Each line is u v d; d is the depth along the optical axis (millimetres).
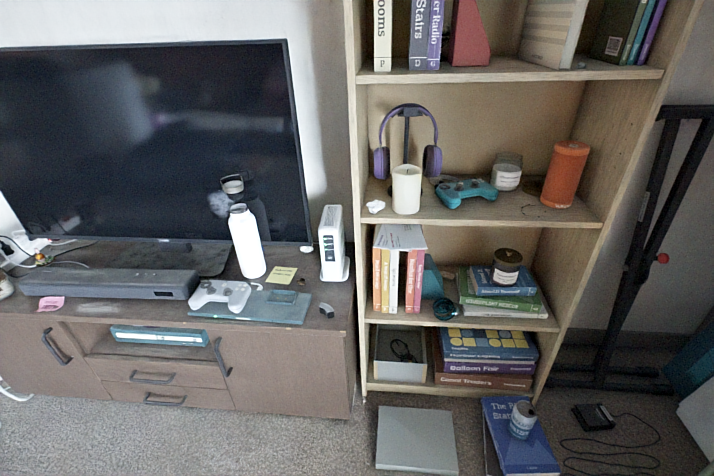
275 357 982
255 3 921
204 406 1162
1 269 1017
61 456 1152
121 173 997
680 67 905
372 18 892
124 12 963
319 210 1246
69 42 1020
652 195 1012
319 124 1078
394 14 883
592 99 888
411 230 1033
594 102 878
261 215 1028
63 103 901
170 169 975
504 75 678
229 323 921
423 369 1208
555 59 687
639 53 685
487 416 1136
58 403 1312
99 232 1125
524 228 1176
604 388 1255
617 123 784
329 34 943
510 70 696
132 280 993
